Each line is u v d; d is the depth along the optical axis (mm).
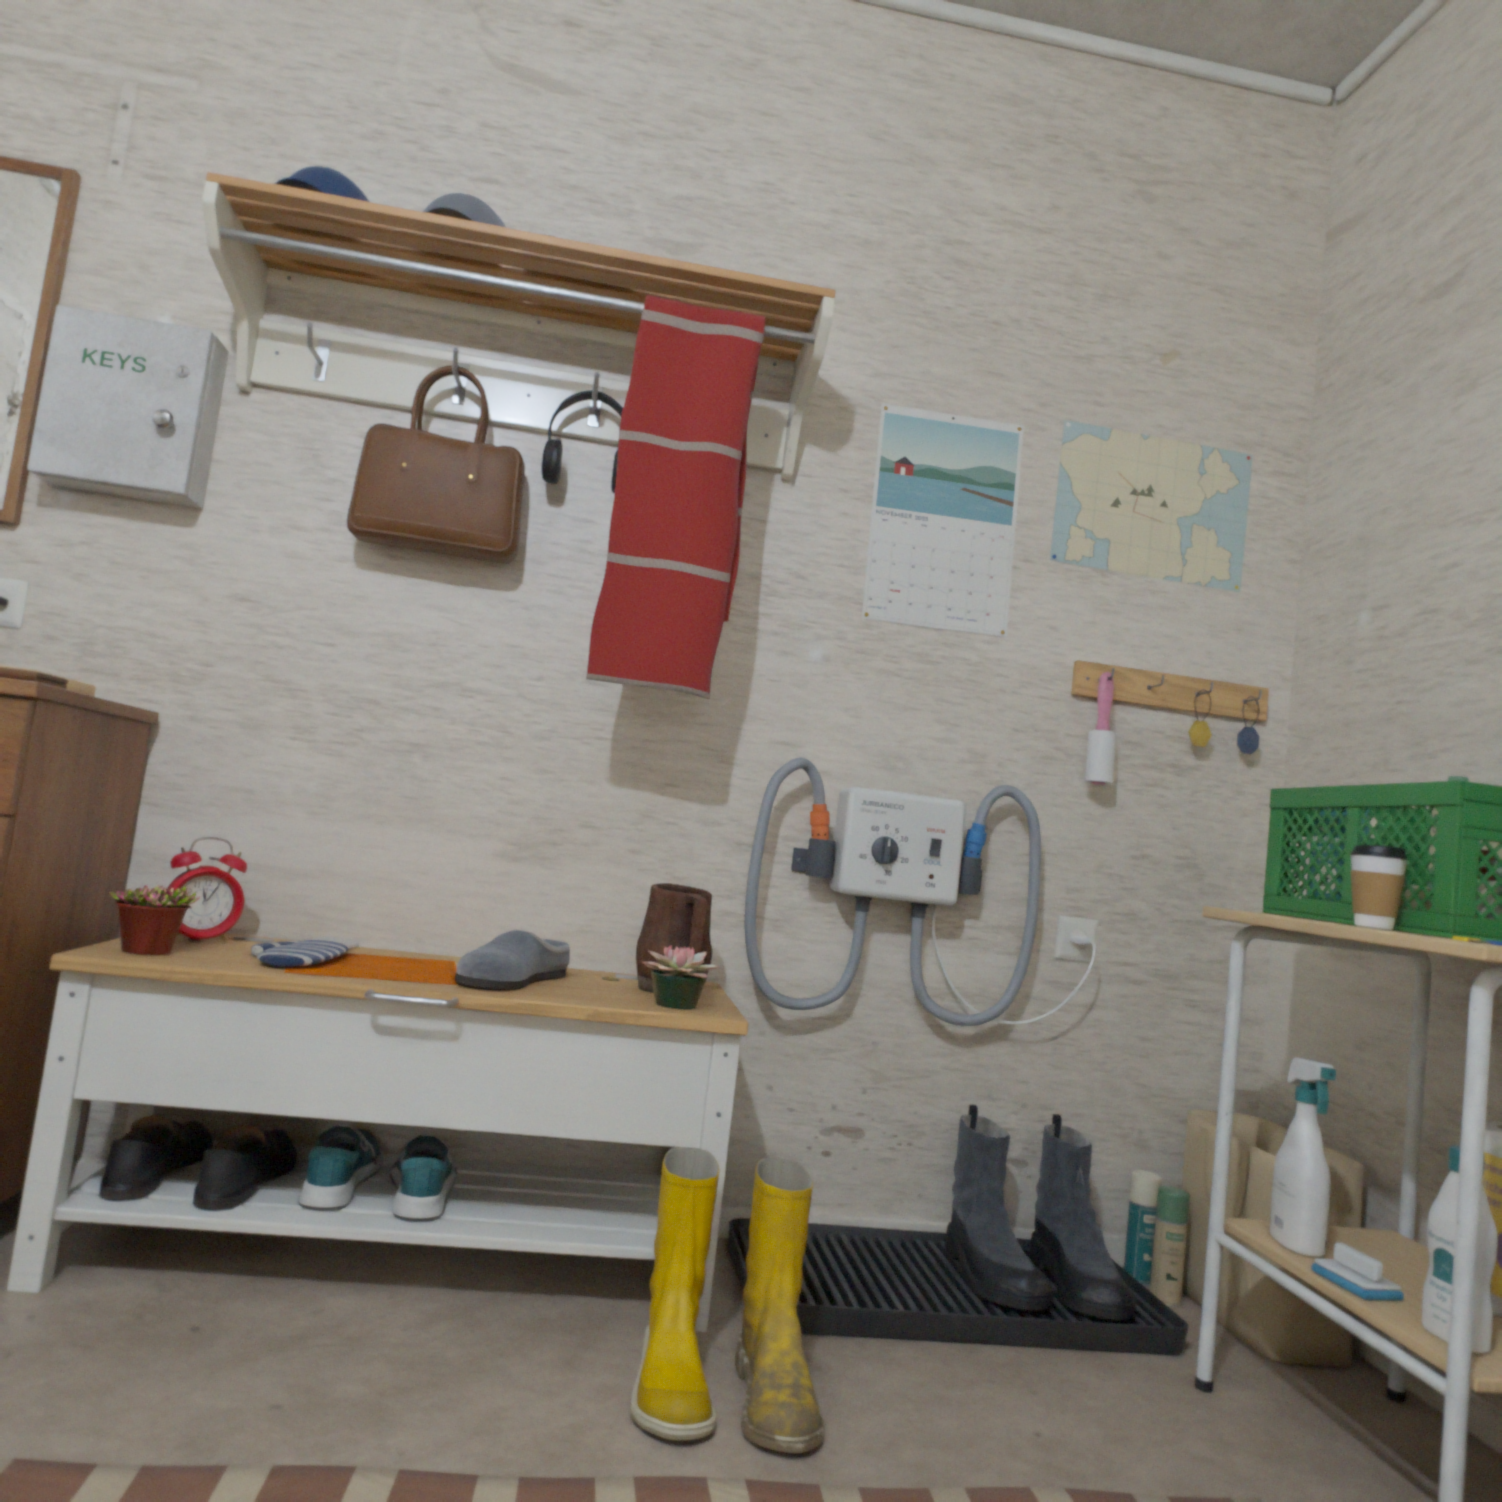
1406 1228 1696
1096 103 2296
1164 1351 1738
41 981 1659
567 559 2076
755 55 2196
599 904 2041
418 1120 1598
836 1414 1439
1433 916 1391
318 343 2015
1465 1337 1191
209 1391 1318
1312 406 2319
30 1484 1097
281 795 1975
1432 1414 1646
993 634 2183
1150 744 2216
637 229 2138
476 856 2015
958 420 2202
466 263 1918
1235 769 2239
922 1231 2052
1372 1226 1855
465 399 2049
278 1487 1138
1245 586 2269
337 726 1996
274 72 2059
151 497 1949
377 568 2025
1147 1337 1733
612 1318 1640
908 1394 1516
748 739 2101
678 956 1697
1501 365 1818
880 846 2006
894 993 2108
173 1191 1639
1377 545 2062
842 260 2193
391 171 2078
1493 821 1381
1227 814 2230
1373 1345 1314
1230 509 2275
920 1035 2110
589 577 2079
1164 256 2294
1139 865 2196
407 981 1645
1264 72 2335
